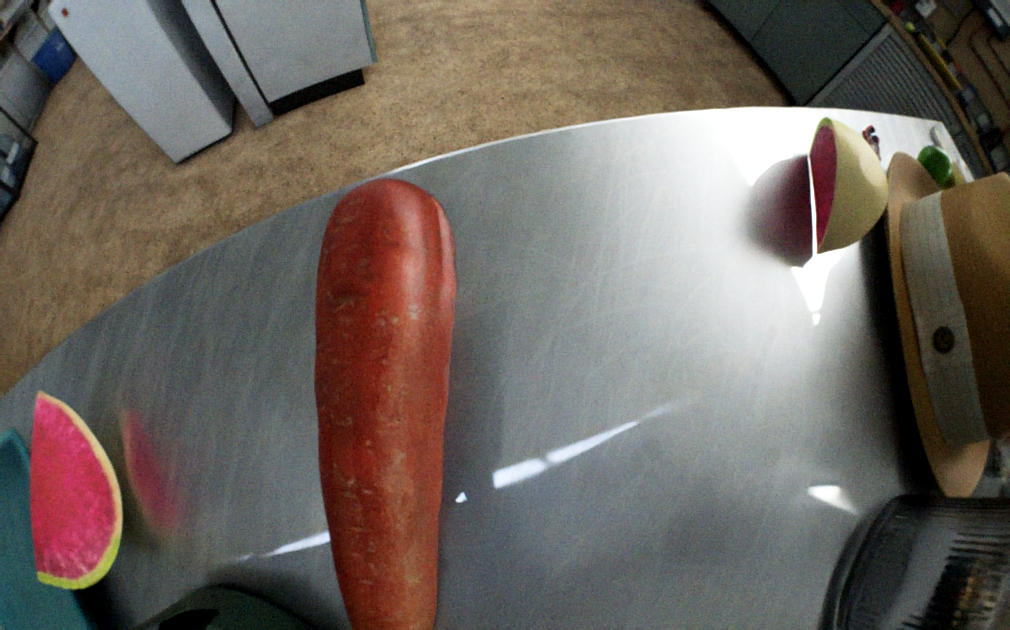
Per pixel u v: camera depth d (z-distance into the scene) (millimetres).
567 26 1414
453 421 113
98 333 96
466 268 125
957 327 117
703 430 122
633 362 124
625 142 147
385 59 1240
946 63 677
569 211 135
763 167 158
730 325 133
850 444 129
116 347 97
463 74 1255
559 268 129
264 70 899
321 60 991
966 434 116
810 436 127
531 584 102
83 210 902
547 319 124
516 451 113
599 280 130
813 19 1060
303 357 111
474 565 102
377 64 1229
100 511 66
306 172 1080
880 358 143
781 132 170
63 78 1044
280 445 103
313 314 114
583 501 111
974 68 501
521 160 138
